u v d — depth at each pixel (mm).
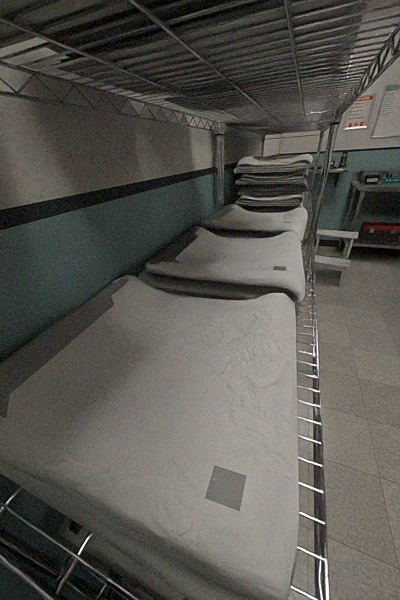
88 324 331
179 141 750
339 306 2258
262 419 203
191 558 145
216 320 367
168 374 282
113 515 166
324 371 1615
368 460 1146
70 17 205
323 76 424
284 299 371
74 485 179
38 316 405
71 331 319
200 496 157
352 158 3003
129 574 389
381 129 2772
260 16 227
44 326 418
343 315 2135
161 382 271
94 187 472
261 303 378
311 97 596
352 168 3053
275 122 1087
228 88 461
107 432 206
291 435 206
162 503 160
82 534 419
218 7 206
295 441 206
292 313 360
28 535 456
